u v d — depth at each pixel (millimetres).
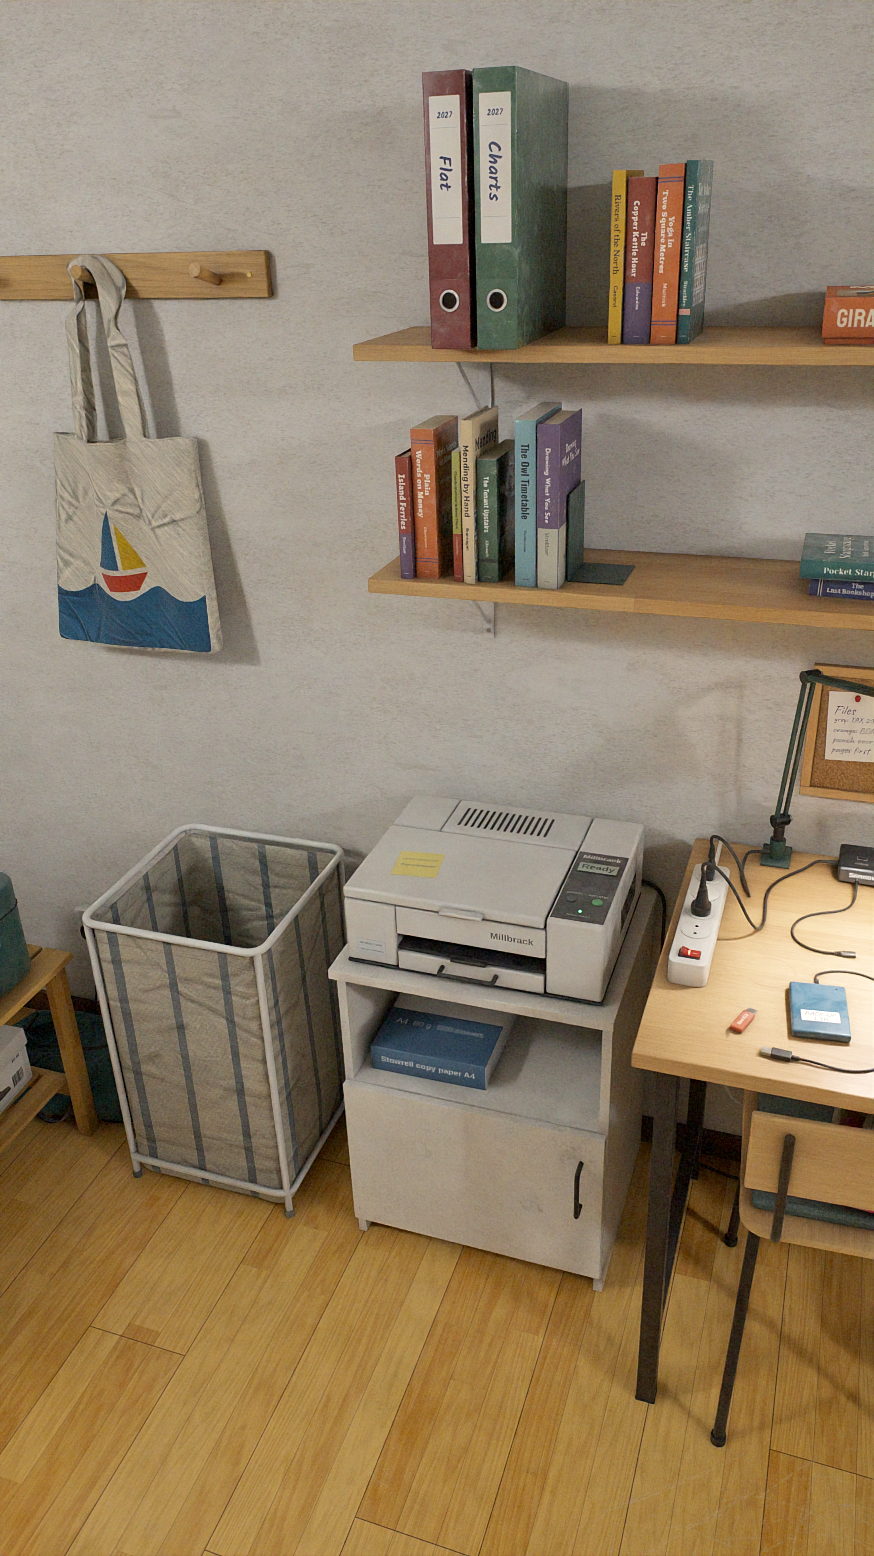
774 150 1566
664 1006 1614
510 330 1501
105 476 2007
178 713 2320
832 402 1678
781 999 1619
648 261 1473
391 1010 2122
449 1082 2015
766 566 1766
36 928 2740
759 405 1712
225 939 2472
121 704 2359
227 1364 1962
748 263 1636
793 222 1596
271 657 2189
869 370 1644
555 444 1605
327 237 1814
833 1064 1496
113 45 1794
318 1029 2276
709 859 1826
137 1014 2147
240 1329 2022
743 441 1742
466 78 1395
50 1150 2423
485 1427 1847
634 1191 2271
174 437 2004
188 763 2368
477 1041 2036
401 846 1976
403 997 2155
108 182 1892
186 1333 2019
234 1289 2097
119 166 1874
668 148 1607
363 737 2199
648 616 1910
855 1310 2016
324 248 1823
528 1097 1980
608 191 1655
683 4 1529
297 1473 1790
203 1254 2169
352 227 1794
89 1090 2423
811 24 1493
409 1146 2040
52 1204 2291
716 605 1615
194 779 2381
